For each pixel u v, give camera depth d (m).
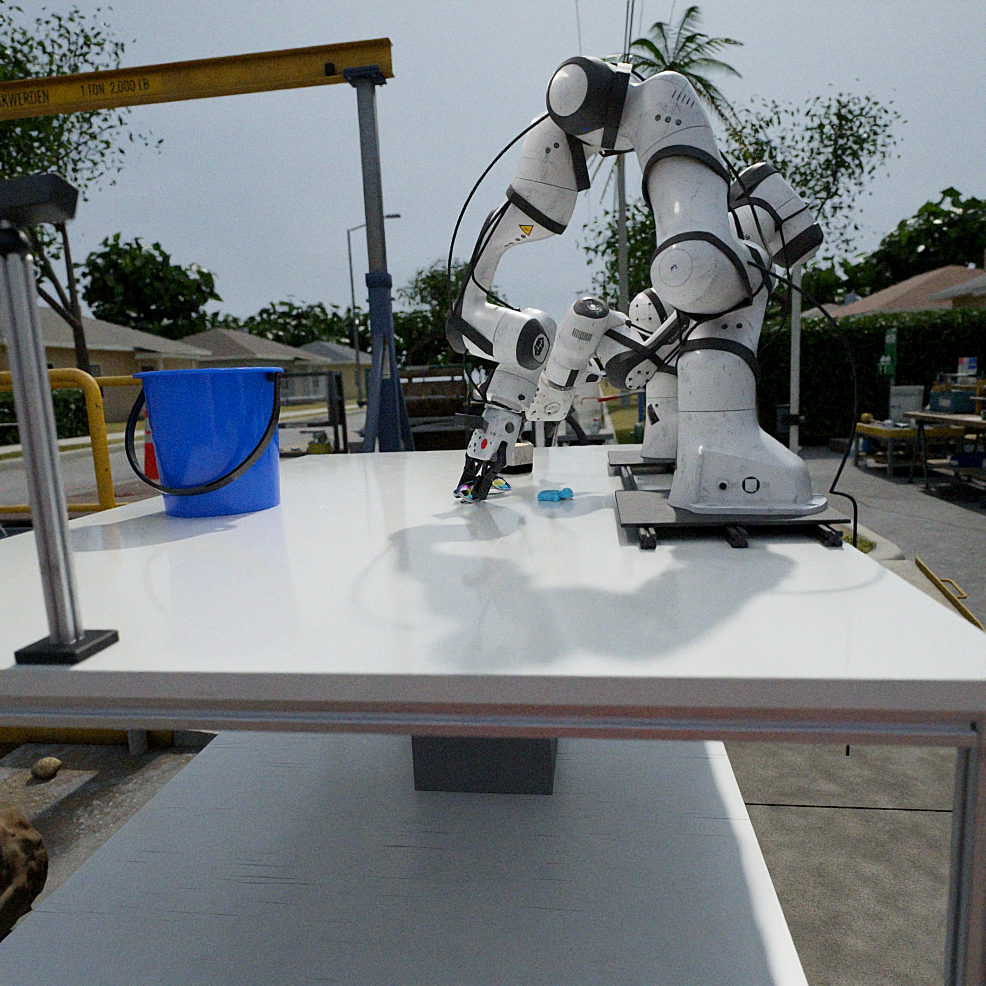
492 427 1.374
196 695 0.610
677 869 1.260
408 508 1.357
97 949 1.138
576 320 1.455
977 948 0.566
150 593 0.853
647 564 0.880
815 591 0.744
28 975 1.093
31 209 0.584
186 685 0.610
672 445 1.721
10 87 3.888
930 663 0.554
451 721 0.596
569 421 3.127
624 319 1.524
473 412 7.328
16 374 0.617
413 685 0.583
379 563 0.946
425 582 0.846
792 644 0.605
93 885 1.288
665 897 1.194
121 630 0.722
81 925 1.191
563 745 1.702
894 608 0.682
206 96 3.777
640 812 1.428
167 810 1.511
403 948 1.111
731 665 0.568
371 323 3.781
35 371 0.620
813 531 0.979
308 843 1.379
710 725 0.569
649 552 0.939
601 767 1.599
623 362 1.460
